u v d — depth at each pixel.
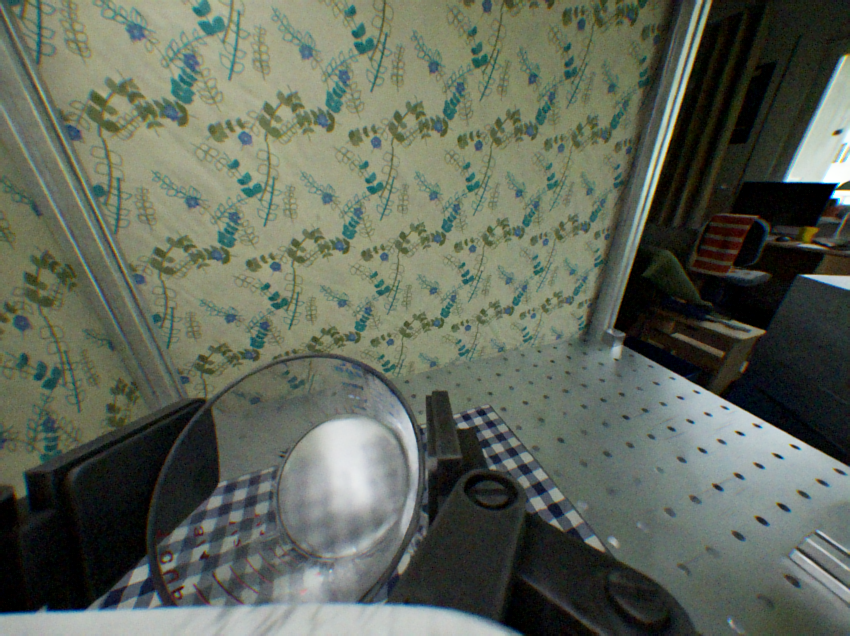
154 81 0.363
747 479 0.447
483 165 0.548
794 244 2.140
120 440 0.068
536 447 0.506
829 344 1.023
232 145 0.413
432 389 0.639
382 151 0.481
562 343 0.812
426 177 0.522
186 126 0.389
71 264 0.376
